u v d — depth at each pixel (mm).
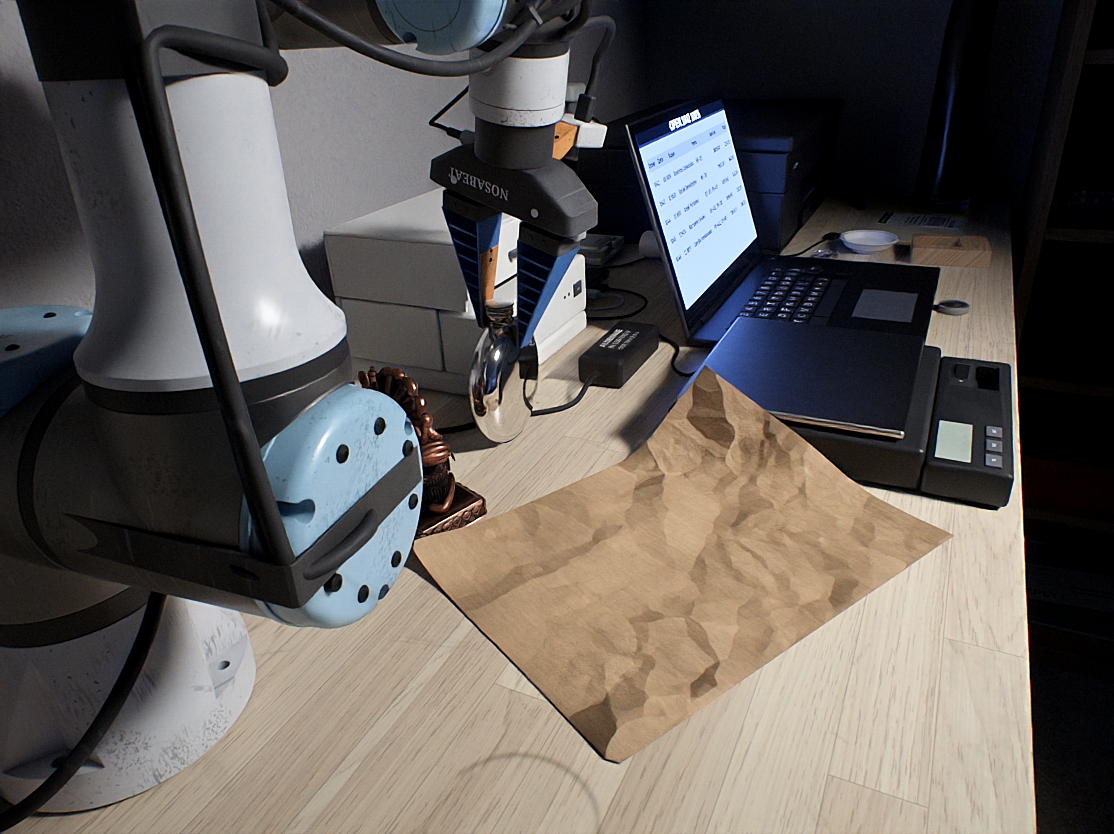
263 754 389
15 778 354
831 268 990
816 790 356
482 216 577
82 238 592
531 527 545
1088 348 1180
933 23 1292
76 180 239
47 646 343
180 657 376
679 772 368
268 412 259
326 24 303
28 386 304
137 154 229
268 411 259
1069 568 1446
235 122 240
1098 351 1169
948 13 1278
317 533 264
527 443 654
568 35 481
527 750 383
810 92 1415
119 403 251
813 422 574
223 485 261
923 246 1018
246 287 254
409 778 372
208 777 378
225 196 243
